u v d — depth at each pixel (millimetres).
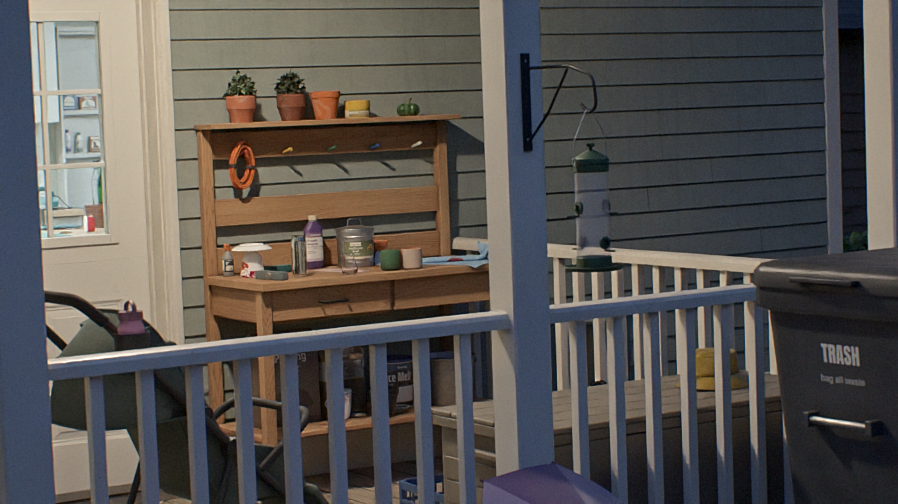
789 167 9127
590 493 4927
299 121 7510
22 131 4374
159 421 4926
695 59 8792
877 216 5953
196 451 4695
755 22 8971
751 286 5637
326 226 7779
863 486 5043
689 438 5544
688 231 8804
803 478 5220
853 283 4887
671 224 8752
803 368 5148
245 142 7468
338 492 4918
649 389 5471
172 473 5175
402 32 7929
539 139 5157
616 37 8540
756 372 5672
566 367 7518
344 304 7272
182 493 5213
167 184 7357
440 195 8002
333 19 7757
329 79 7758
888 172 5900
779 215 9107
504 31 5084
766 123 9034
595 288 7281
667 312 8769
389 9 7901
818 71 9200
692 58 8783
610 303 5350
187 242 7446
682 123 8760
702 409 5687
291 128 7678
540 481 4854
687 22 8750
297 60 7671
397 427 7998
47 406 4437
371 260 7638
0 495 4428
